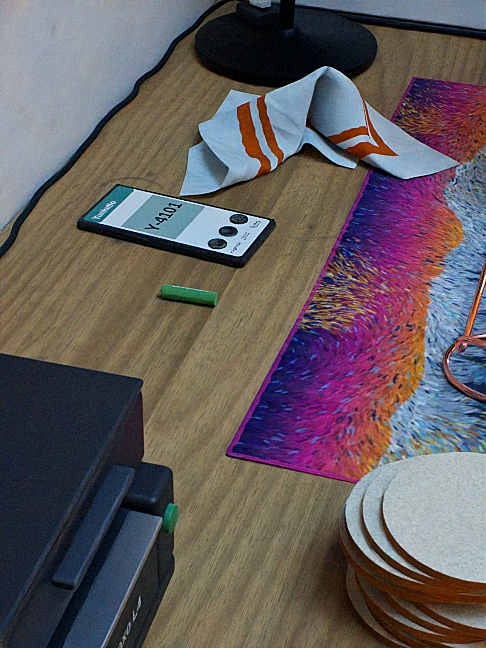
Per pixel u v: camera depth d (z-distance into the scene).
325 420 0.825
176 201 1.051
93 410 0.608
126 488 0.588
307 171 1.121
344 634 0.675
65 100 1.108
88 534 0.560
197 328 0.912
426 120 1.211
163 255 0.995
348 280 0.969
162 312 0.928
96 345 0.892
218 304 0.939
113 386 0.624
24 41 1.005
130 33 1.233
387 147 1.145
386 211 1.060
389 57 1.344
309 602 0.693
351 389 0.854
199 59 1.328
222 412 0.831
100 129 1.174
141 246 1.006
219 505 0.757
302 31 1.336
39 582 0.525
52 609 0.547
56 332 0.904
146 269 0.978
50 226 1.029
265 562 0.718
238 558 0.720
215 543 0.730
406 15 1.401
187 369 0.870
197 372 0.868
